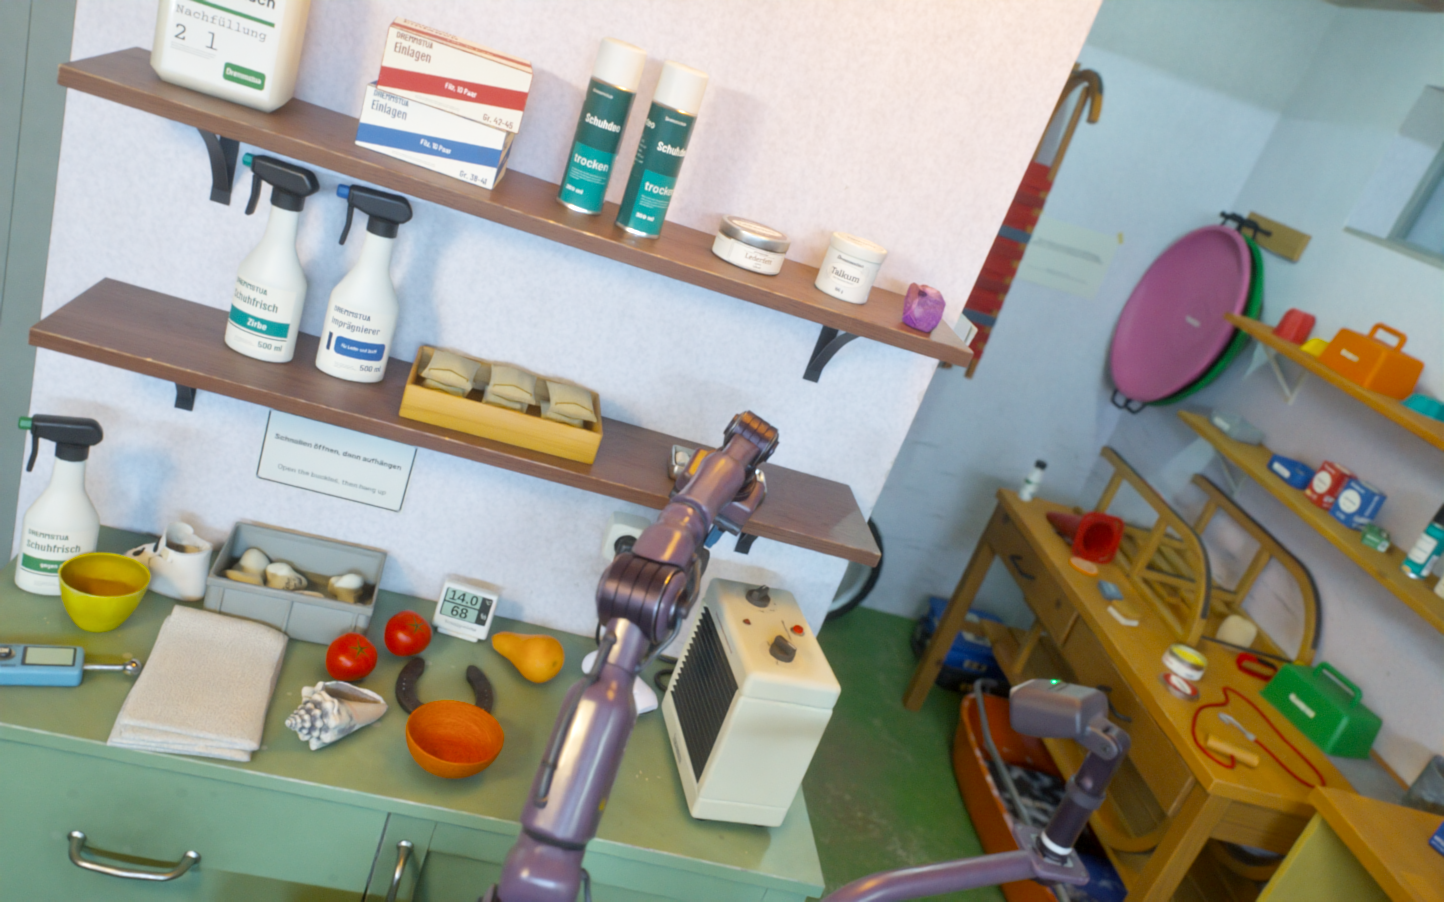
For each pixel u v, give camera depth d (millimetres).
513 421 1446
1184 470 3567
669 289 1585
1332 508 2766
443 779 1419
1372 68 3260
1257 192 3605
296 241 1522
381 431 1406
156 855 1386
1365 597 2764
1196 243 3617
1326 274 3201
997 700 3572
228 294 1545
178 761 1318
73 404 1592
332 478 1664
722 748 1439
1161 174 3651
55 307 1536
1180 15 3456
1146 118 3574
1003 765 3103
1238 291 3394
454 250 1541
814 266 1587
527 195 1391
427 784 1403
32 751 1312
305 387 1416
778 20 1452
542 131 1486
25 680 1334
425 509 1697
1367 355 2725
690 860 1438
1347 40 3398
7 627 1417
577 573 1762
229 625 1502
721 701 1471
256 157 1368
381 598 1720
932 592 4239
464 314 1579
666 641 1018
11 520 1653
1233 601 3097
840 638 3955
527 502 1705
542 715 1593
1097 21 3445
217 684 1412
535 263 1556
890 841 3048
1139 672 2564
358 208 1397
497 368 1509
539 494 1701
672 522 1067
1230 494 3312
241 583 1518
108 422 1607
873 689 3721
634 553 1051
